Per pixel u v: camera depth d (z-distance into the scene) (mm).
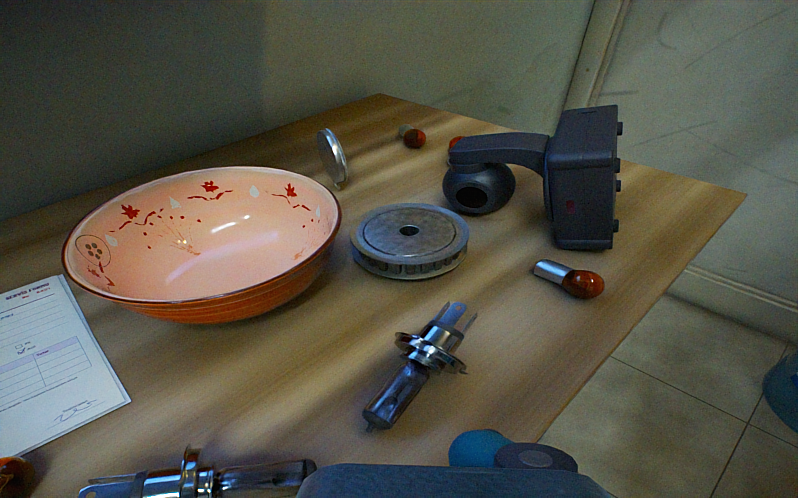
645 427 940
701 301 1192
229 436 228
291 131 510
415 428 230
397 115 541
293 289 246
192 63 430
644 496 835
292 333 280
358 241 305
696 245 341
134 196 291
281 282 230
